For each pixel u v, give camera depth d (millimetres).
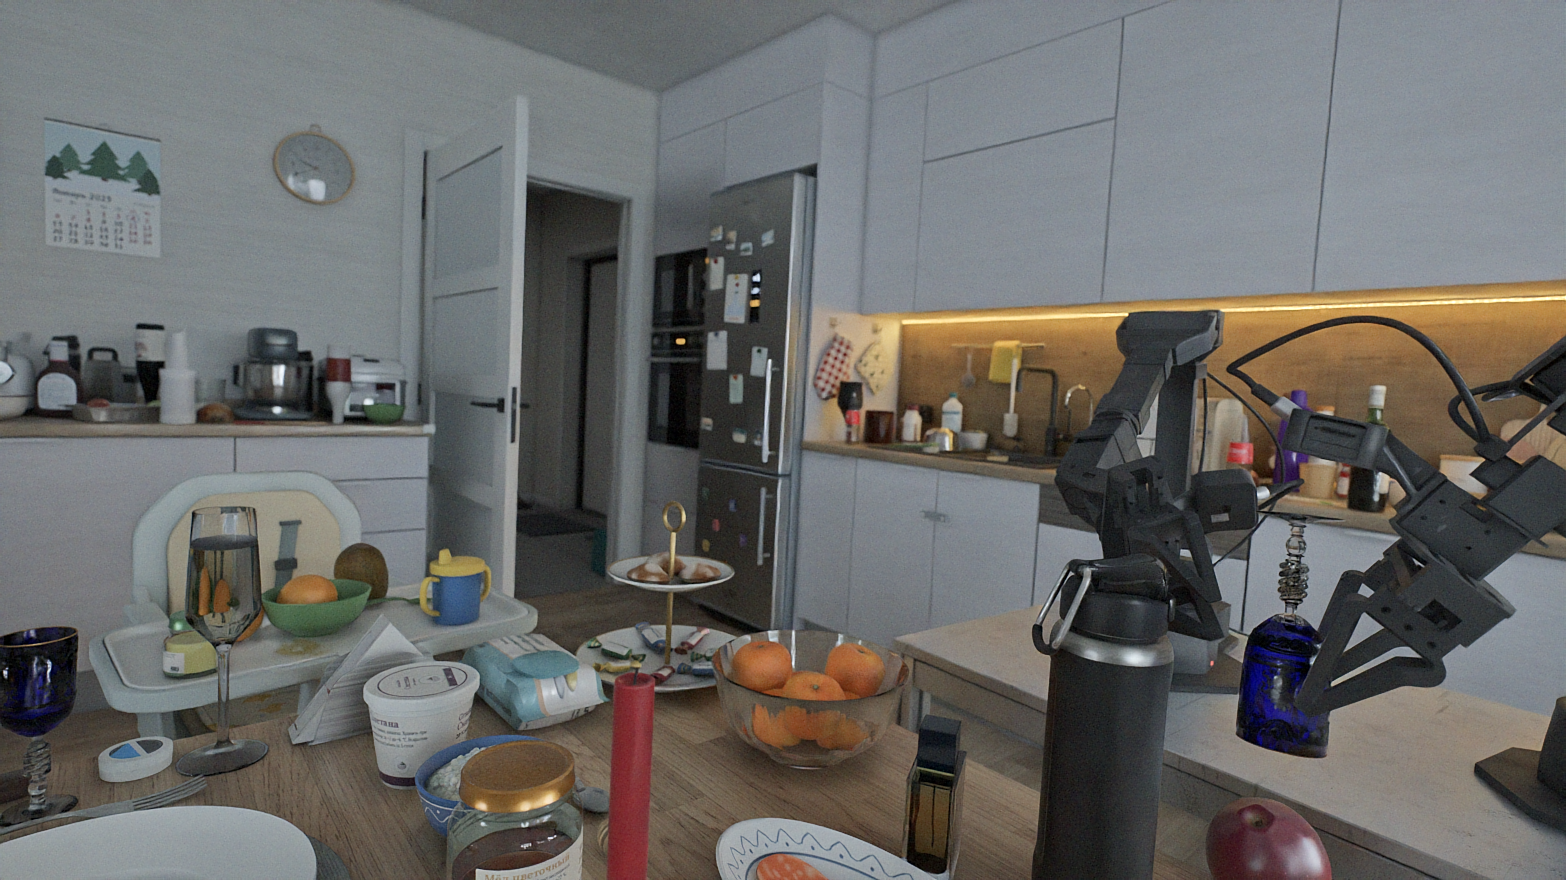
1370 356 2234
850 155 3254
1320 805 646
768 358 3225
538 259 6583
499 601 1213
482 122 2844
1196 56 2312
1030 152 2732
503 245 2685
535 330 6617
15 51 2509
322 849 573
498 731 783
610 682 850
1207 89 2289
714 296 3515
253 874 518
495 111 2747
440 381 3219
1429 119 1903
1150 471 595
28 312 2580
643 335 4136
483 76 3481
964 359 3303
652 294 4137
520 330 2662
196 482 1269
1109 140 2515
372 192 3225
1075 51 2603
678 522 3947
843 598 3053
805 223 3152
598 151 3877
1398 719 841
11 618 2202
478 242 2921
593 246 5852
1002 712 892
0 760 2064
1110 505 624
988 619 1138
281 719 783
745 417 3344
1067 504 742
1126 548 624
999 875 590
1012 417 3044
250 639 1006
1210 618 565
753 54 3478
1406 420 2172
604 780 699
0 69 2491
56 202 2600
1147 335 880
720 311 3480
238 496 1298
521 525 5594
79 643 2303
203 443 2460
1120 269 2489
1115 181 2500
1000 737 2531
